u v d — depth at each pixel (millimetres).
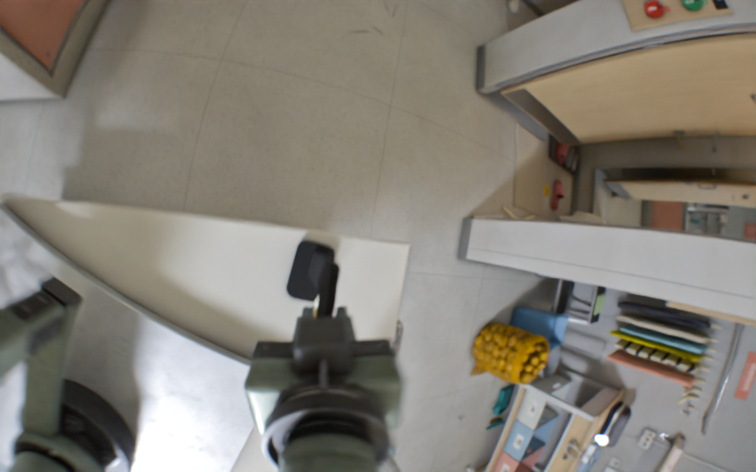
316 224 1162
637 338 1229
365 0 1086
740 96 418
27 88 366
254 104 970
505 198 1677
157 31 705
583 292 1968
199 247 278
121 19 601
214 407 281
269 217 1069
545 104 1334
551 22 959
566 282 1794
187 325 279
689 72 547
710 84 510
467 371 1730
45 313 108
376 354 177
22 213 158
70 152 635
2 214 130
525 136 1713
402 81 1248
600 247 842
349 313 373
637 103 942
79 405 169
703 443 769
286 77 1006
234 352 308
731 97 467
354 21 1086
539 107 1387
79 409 165
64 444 124
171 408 255
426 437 1662
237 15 847
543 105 1351
